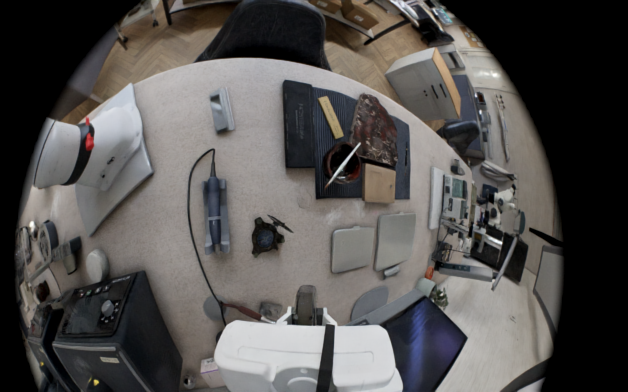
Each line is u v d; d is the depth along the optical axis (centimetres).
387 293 72.0
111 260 29.6
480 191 176.8
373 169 46.5
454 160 65.0
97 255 25.0
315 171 42.7
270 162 38.5
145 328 28.7
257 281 47.9
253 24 18.1
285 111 33.2
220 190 34.8
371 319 55.6
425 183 61.4
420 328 48.9
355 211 51.7
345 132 41.3
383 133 43.2
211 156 33.2
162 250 35.6
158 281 37.4
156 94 21.1
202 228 38.0
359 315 68.8
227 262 43.1
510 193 33.7
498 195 45.0
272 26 19.9
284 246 47.3
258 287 48.6
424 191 62.6
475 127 43.0
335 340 16.9
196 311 44.1
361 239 54.6
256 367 13.2
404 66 86.3
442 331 45.5
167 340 38.4
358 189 48.9
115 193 24.4
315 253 51.5
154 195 30.8
